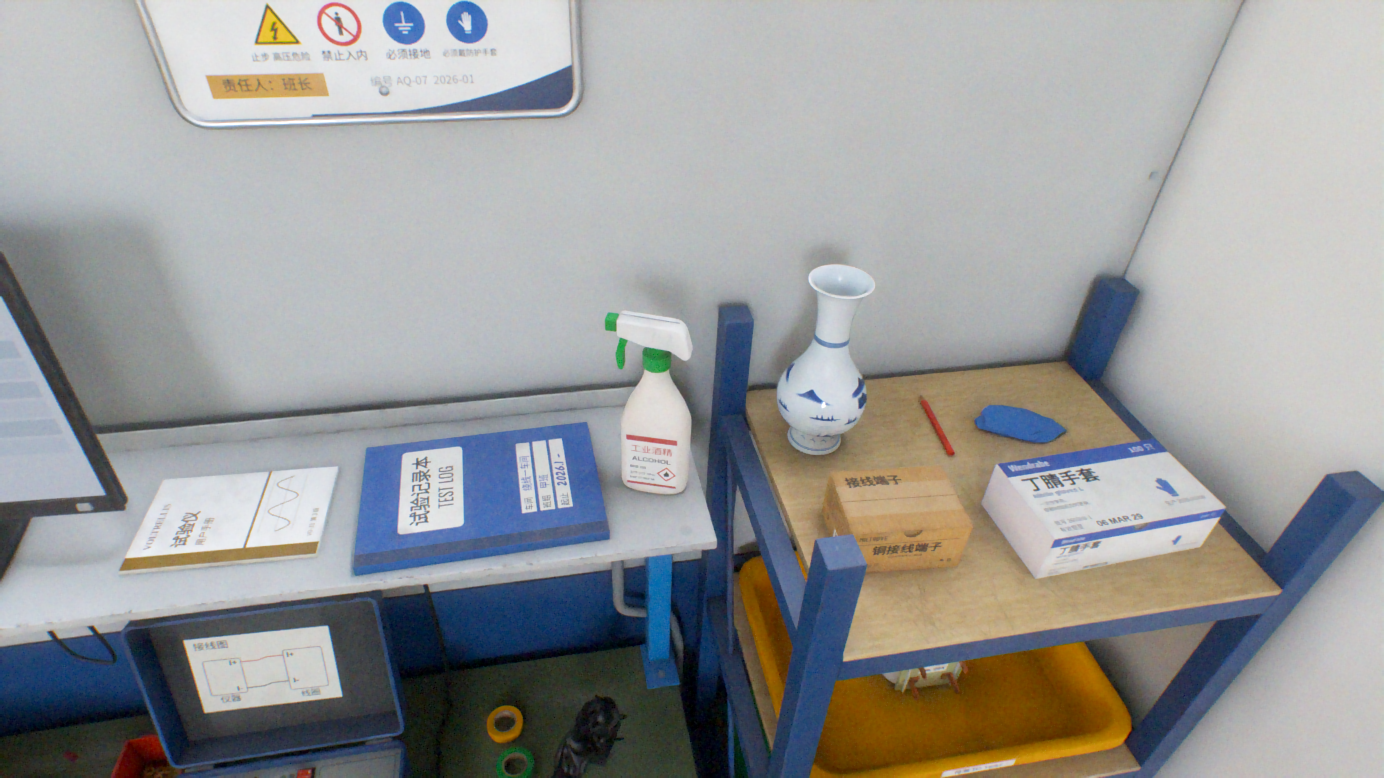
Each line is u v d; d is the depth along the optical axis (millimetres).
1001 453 1105
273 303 991
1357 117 864
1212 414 1084
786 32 903
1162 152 1095
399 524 951
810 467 1071
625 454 992
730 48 902
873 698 1267
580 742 1210
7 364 759
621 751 1378
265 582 896
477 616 1437
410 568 918
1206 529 958
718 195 1012
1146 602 913
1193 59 1017
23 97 805
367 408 1114
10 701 1349
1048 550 904
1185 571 951
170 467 1032
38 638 1271
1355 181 871
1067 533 898
